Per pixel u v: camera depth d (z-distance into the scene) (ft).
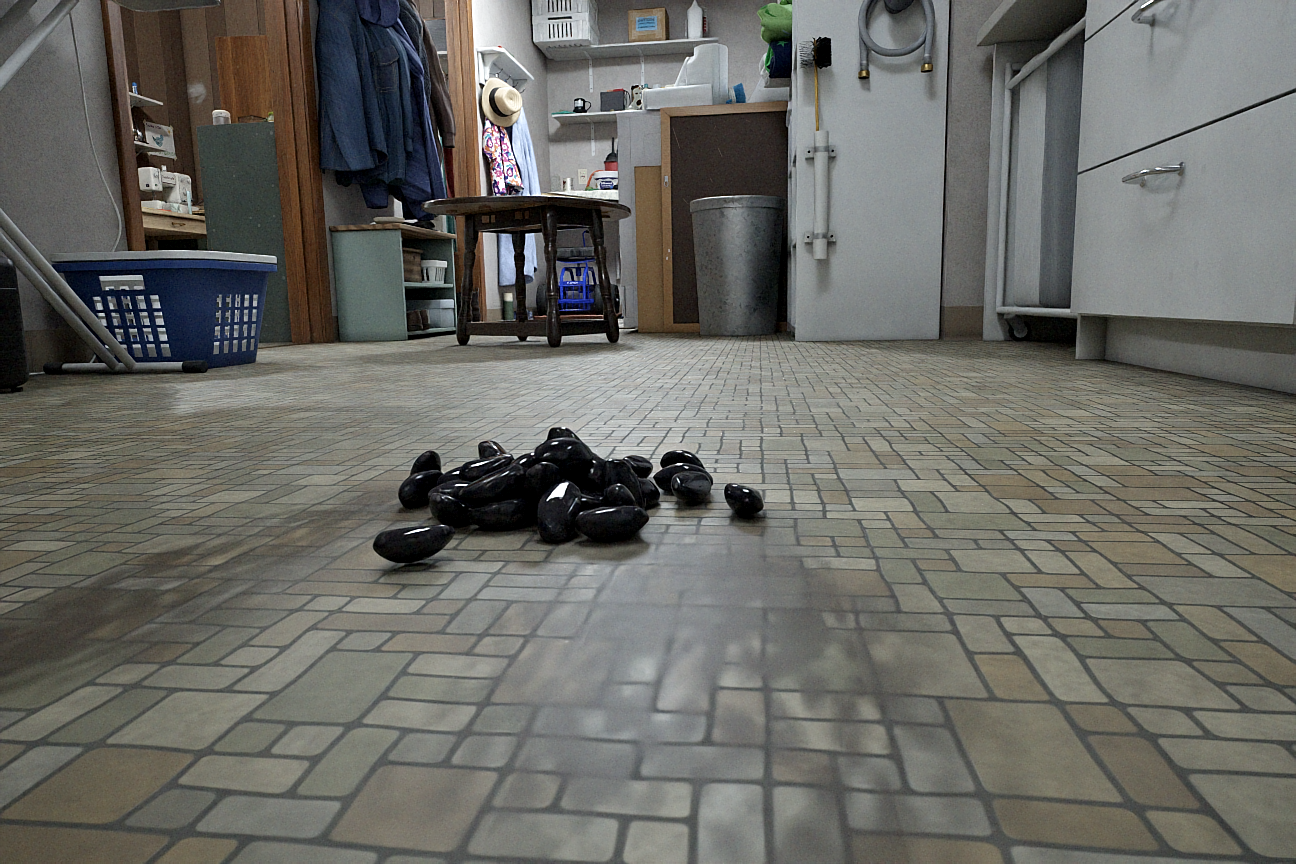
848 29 8.052
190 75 20.059
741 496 1.728
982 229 8.033
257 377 5.577
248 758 0.868
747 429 2.947
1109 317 5.486
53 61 6.488
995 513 1.761
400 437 2.936
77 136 6.715
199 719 0.952
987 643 1.112
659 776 0.819
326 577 1.440
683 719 0.920
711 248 10.009
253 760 0.864
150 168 17.250
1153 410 3.192
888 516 1.756
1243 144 3.574
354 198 11.310
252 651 1.137
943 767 0.824
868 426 2.955
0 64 6.034
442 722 0.933
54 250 6.495
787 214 10.937
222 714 0.963
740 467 2.293
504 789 0.803
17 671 1.090
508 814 0.763
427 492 1.913
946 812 0.752
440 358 7.098
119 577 1.451
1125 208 4.726
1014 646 1.100
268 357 7.764
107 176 7.024
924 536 1.606
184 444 2.886
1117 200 4.831
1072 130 6.244
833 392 4.008
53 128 6.487
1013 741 0.868
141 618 1.268
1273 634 1.121
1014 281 7.599
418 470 1.962
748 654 1.083
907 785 0.795
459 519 1.717
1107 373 4.627
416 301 11.940
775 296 10.250
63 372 6.210
